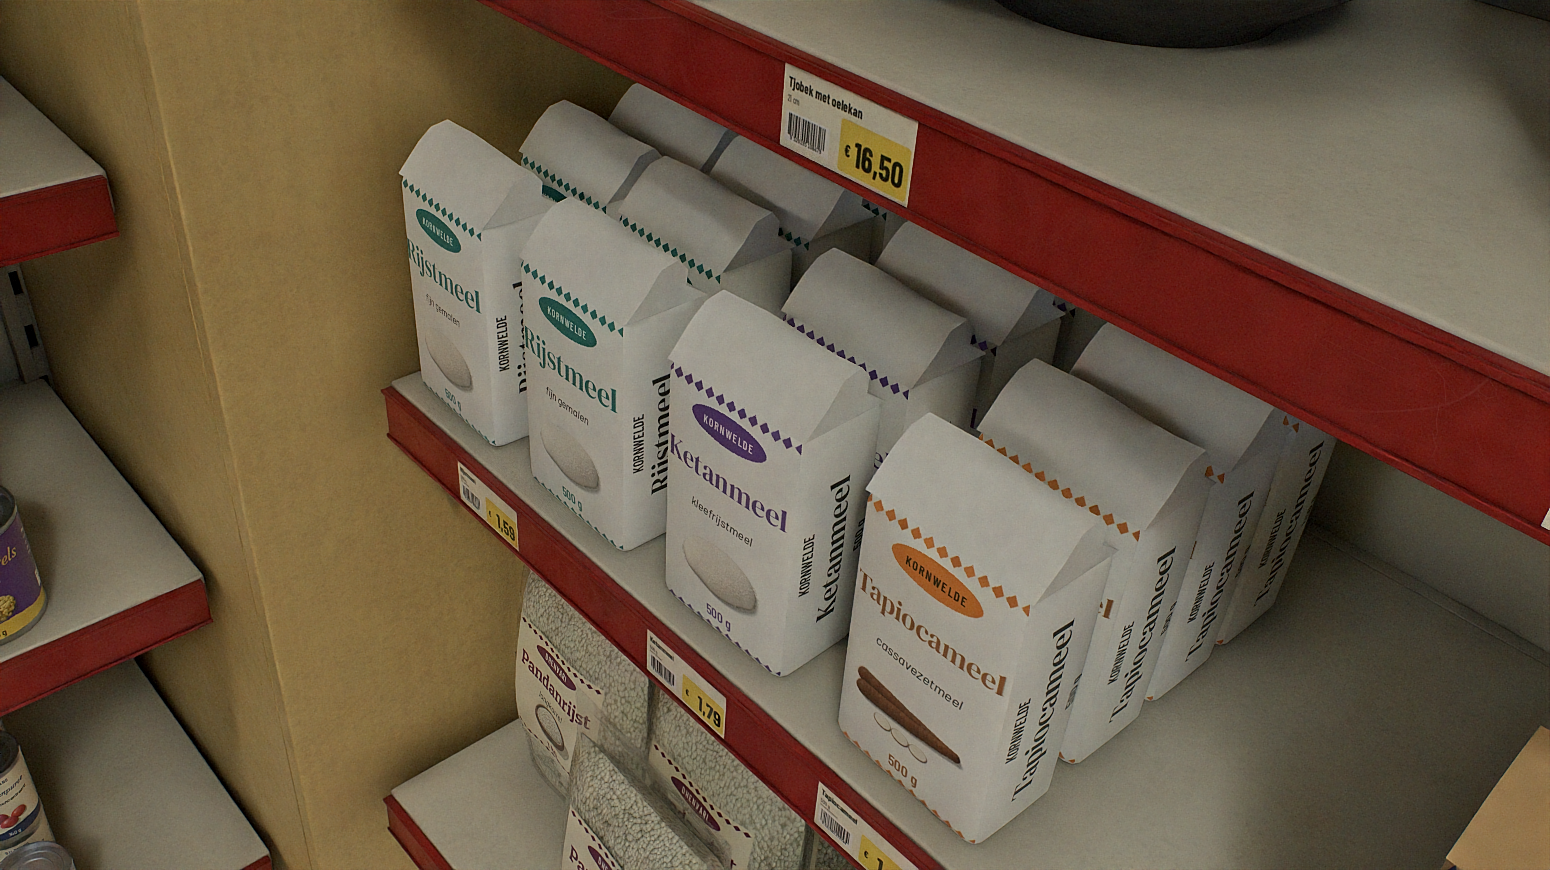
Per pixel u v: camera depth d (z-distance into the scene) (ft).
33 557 2.973
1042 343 2.201
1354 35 1.667
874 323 2.067
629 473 2.265
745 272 2.289
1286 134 1.385
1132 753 2.069
